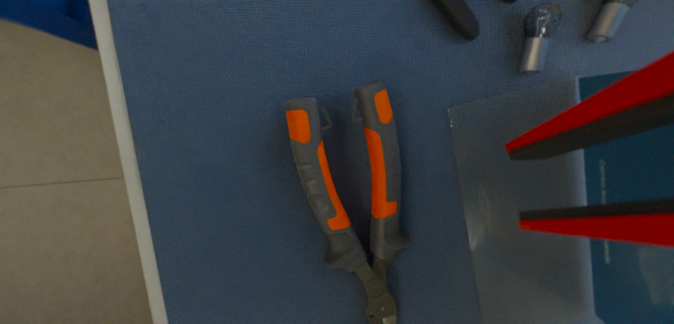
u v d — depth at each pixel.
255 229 0.210
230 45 0.187
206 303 0.214
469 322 0.252
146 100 0.185
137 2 0.176
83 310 0.784
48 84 0.686
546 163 0.234
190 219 0.202
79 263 0.763
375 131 0.183
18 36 0.661
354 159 0.212
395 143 0.190
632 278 0.216
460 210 0.232
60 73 0.685
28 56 0.670
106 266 0.774
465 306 0.248
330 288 0.227
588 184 0.238
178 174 0.196
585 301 0.268
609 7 0.208
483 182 0.231
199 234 0.204
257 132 0.199
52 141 0.706
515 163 0.233
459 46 0.210
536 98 0.226
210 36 0.185
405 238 0.207
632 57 0.233
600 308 0.257
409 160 0.219
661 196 0.181
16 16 0.390
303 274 0.221
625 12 0.207
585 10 0.220
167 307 0.210
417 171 0.221
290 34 0.192
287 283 0.221
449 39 0.208
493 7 0.209
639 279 0.210
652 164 0.180
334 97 0.203
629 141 0.194
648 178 0.186
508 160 0.231
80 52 0.684
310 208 0.213
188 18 0.181
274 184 0.206
